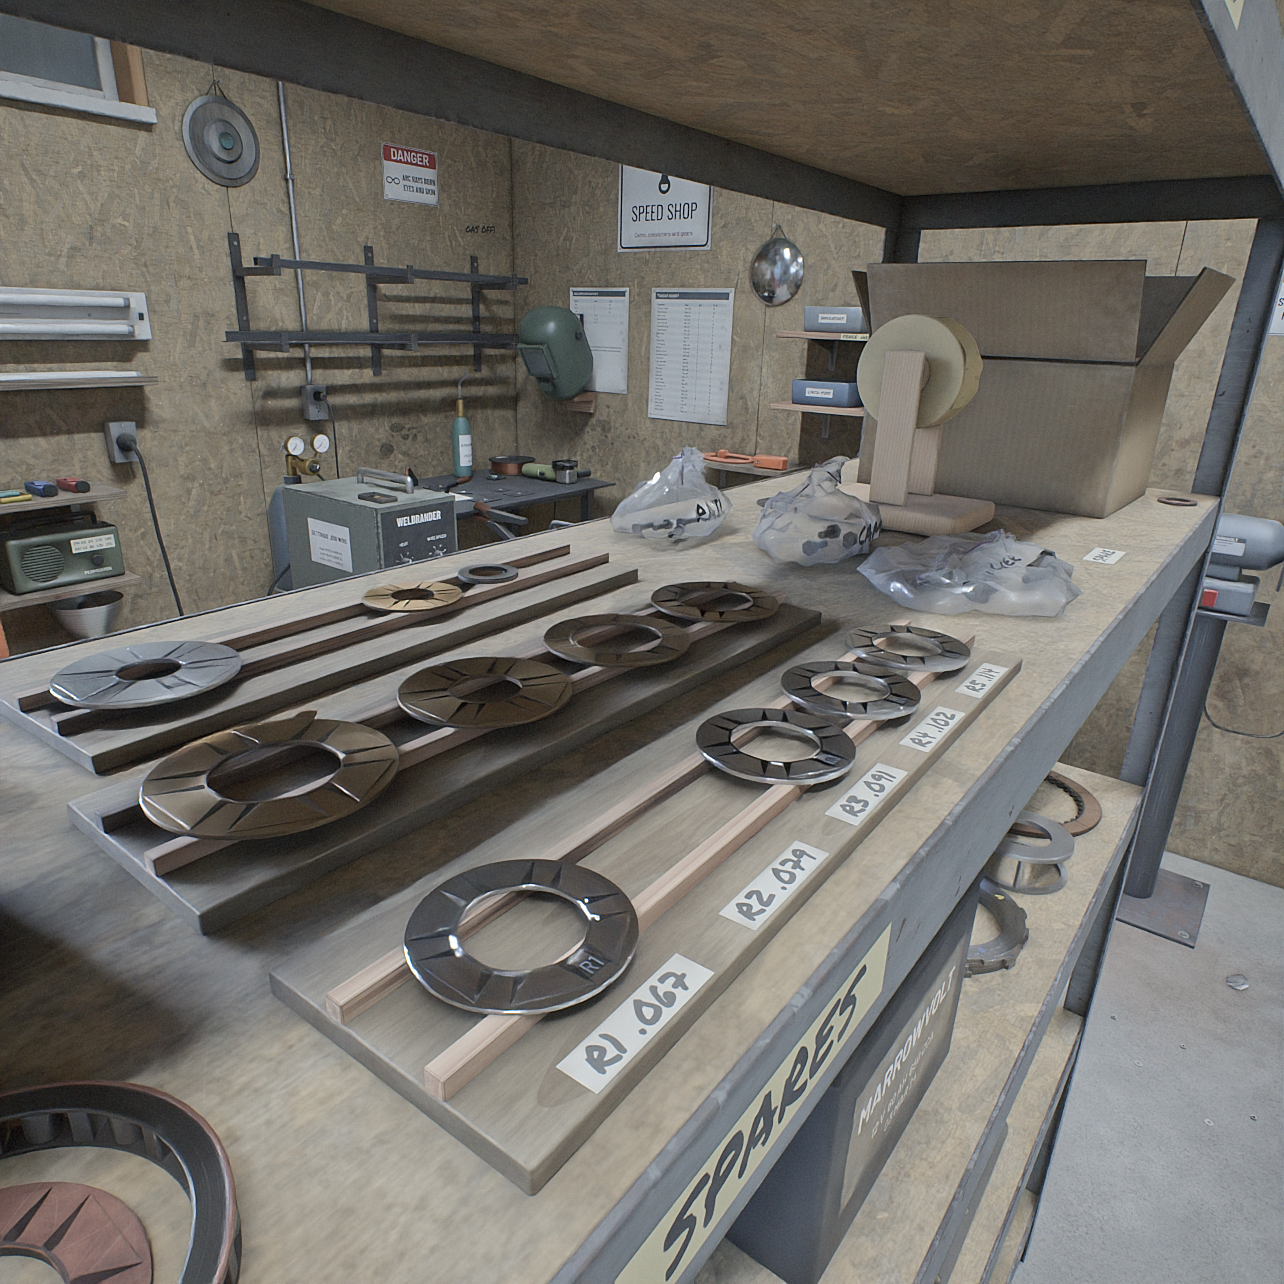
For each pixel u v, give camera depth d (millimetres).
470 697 417
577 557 667
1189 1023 2009
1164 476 2422
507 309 3678
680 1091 218
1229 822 2548
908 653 491
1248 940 2291
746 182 895
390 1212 187
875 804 334
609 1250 183
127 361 2576
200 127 2572
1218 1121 1760
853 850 318
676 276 3192
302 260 2718
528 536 762
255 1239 180
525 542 744
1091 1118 1758
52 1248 175
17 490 2418
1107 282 819
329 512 2511
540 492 3298
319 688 436
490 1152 195
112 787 330
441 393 3508
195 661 426
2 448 2382
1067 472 913
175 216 2588
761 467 2965
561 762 378
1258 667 2404
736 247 3020
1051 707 453
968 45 550
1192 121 727
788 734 389
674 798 334
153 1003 241
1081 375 882
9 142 2241
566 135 690
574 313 3437
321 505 2526
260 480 2989
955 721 407
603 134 721
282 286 2892
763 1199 553
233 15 481
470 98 612
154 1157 196
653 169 779
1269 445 2262
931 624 568
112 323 2492
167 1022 234
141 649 438
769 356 3050
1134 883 2421
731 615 517
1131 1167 1657
